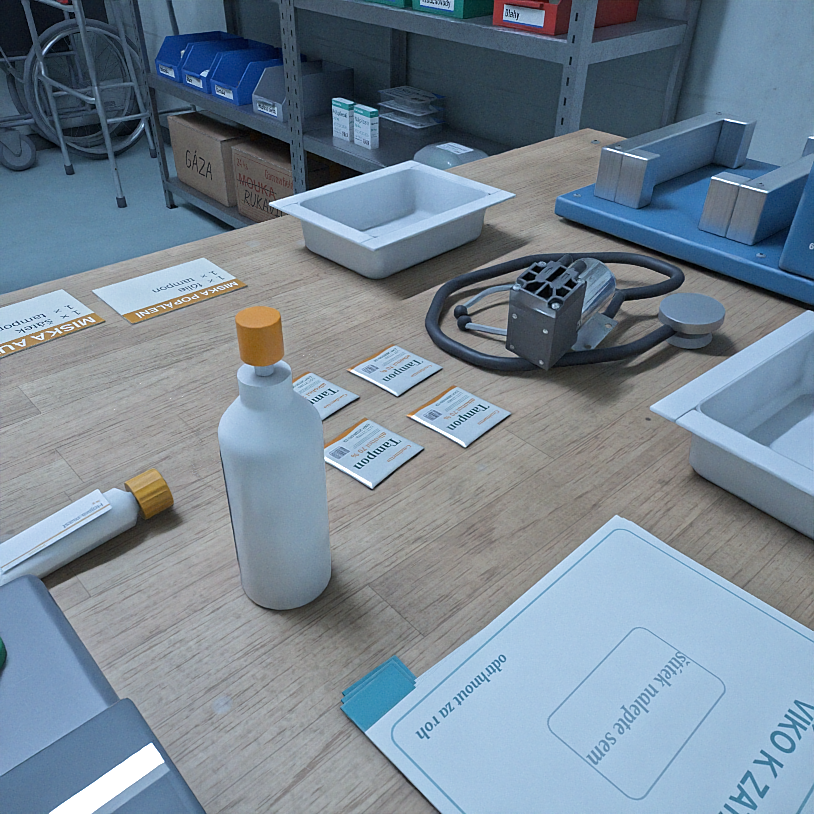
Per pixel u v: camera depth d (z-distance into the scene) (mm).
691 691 326
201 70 2761
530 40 1546
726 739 308
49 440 467
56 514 385
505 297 636
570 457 461
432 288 647
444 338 558
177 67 2732
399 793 292
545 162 936
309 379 522
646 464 457
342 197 721
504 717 314
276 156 2575
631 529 405
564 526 412
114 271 663
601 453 465
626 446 471
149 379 524
